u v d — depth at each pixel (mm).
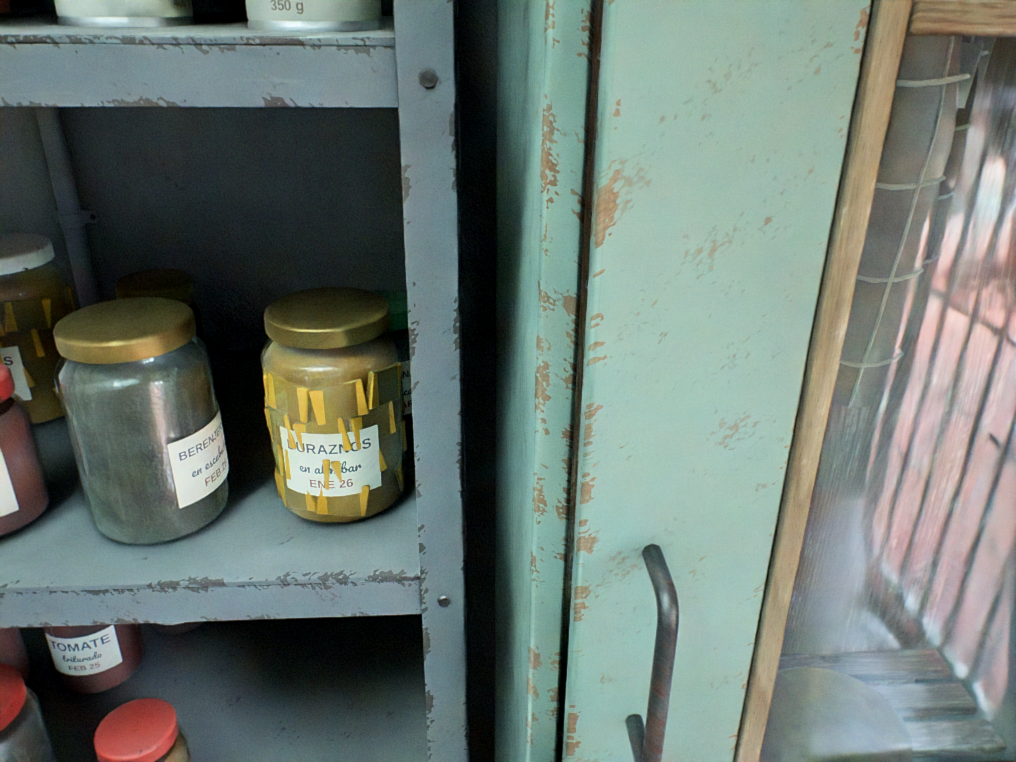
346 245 807
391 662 878
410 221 417
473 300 840
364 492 553
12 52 376
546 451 411
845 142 333
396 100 395
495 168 783
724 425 386
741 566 423
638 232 343
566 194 355
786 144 331
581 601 427
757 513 409
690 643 444
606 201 336
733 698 465
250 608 523
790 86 321
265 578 516
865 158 333
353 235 803
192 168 767
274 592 519
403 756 771
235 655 886
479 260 822
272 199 784
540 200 359
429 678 553
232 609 523
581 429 396
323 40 382
